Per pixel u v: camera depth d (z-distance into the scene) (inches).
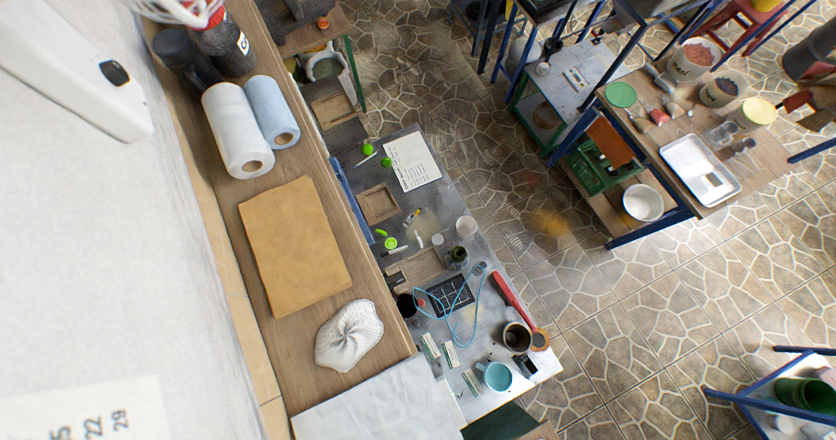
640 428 79.17
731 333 85.11
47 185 14.17
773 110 62.56
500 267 59.09
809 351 75.19
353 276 27.68
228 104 29.11
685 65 66.98
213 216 28.04
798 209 94.81
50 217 13.62
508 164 102.04
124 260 16.36
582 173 93.73
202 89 30.28
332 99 73.67
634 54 113.64
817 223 93.38
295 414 24.59
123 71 18.97
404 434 23.10
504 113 107.82
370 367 25.44
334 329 25.61
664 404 80.59
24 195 12.99
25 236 12.30
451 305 57.16
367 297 27.10
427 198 63.66
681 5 115.52
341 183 59.69
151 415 13.73
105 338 13.49
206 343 19.47
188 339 18.15
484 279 58.52
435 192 64.00
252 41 36.04
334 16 78.98
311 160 31.23
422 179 64.65
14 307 10.90
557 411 80.81
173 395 15.44
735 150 64.32
